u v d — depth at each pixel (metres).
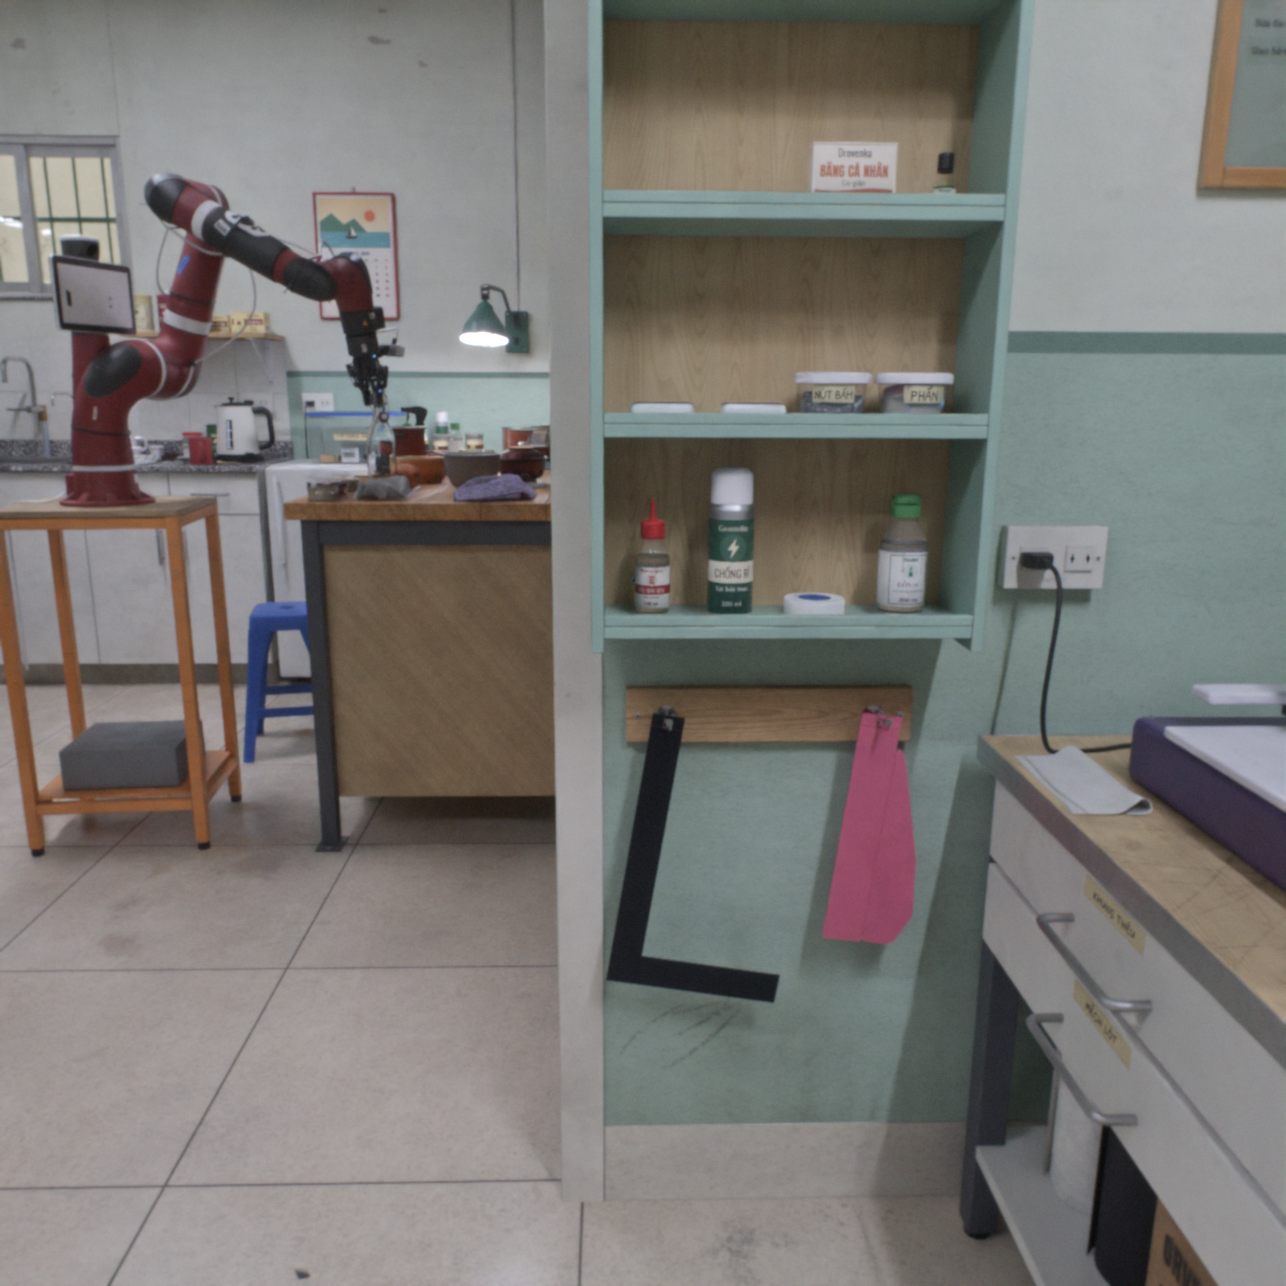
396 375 4.345
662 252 1.229
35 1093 1.752
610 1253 1.433
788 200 1.097
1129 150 1.226
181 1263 1.413
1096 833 1.045
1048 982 1.142
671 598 1.322
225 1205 1.514
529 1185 1.555
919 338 1.259
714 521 1.220
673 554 1.309
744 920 1.434
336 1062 1.836
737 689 1.342
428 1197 1.531
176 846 2.698
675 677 1.354
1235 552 1.337
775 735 1.357
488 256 4.251
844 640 1.349
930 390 1.172
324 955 2.183
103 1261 1.416
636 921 1.363
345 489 2.643
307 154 4.146
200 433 4.293
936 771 1.393
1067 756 1.240
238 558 4.021
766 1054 1.482
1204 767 1.036
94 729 2.802
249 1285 1.379
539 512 2.495
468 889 2.475
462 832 2.793
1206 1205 0.839
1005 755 1.268
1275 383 1.291
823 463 1.289
